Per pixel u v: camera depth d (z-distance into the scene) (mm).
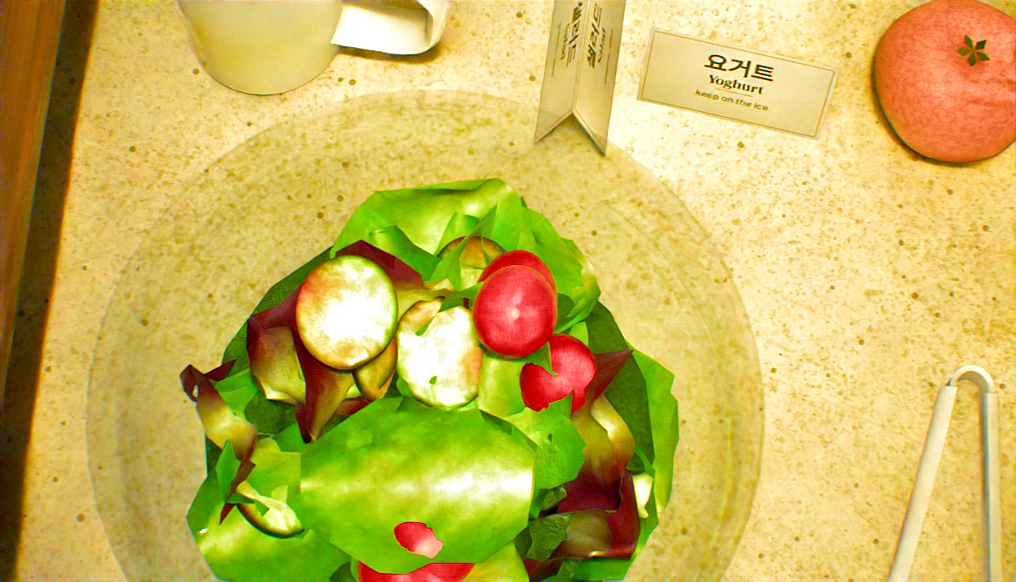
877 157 757
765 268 743
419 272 684
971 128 719
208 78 764
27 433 720
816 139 759
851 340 735
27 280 738
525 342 638
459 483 636
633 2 776
